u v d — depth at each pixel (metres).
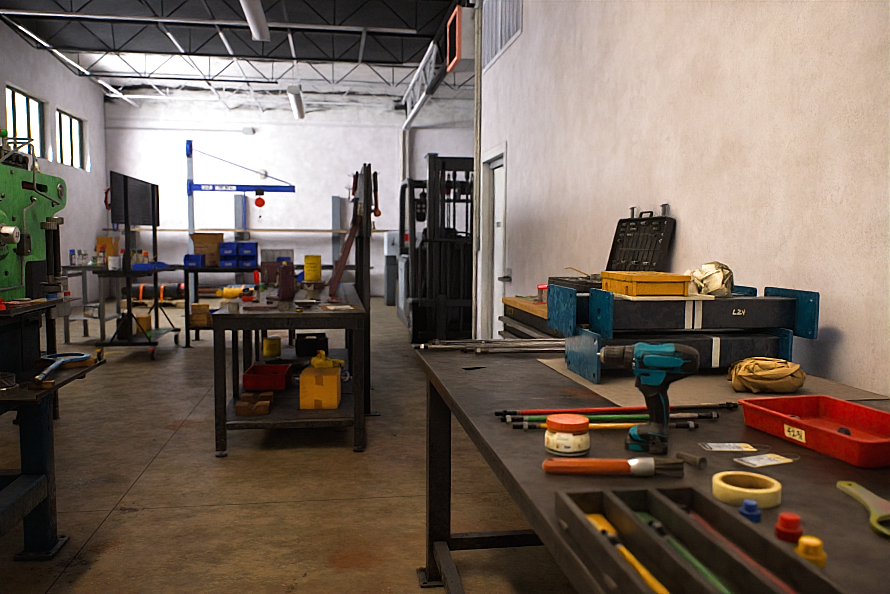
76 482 3.897
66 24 10.655
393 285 14.256
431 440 2.736
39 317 2.963
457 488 3.845
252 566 2.916
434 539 2.769
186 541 3.152
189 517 3.422
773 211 2.521
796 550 0.924
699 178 3.026
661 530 0.988
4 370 2.630
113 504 3.582
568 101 4.684
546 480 1.235
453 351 2.649
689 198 3.111
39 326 2.947
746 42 2.678
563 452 1.369
